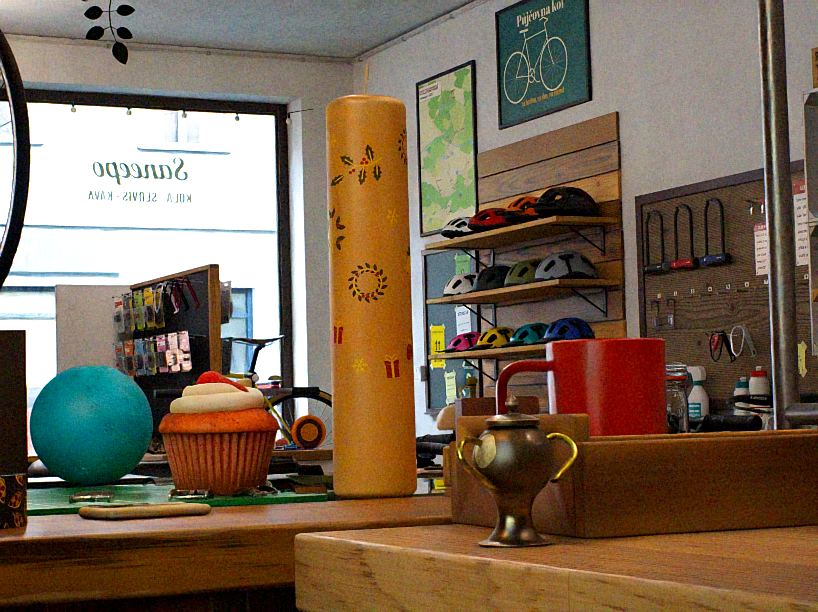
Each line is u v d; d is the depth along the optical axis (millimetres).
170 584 790
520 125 8037
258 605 829
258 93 9467
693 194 6772
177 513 898
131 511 884
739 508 748
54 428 1248
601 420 1148
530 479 687
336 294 1072
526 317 7942
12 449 1276
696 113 6794
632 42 7200
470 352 7792
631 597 552
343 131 1072
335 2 8402
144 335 7039
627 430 1148
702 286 6717
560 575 591
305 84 9594
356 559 742
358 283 1063
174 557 792
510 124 8083
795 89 6250
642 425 1152
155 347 6909
